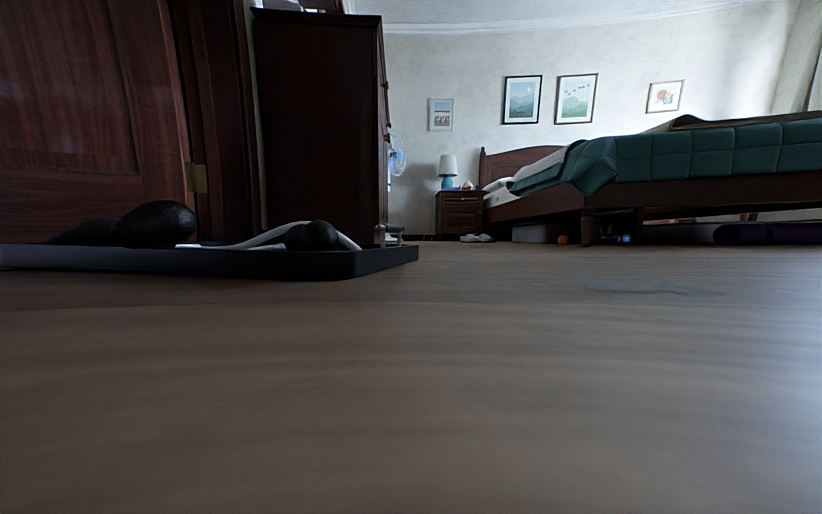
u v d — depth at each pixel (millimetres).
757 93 3500
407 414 93
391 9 3158
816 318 229
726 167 1527
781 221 3233
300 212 1131
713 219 3592
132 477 76
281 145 1112
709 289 320
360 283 345
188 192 972
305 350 144
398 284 338
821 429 102
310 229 535
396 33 3390
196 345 155
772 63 3481
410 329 175
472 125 3478
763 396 117
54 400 112
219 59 975
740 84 3490
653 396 110
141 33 925
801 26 3410
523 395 105
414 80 3434
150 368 131
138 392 113
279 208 1129
